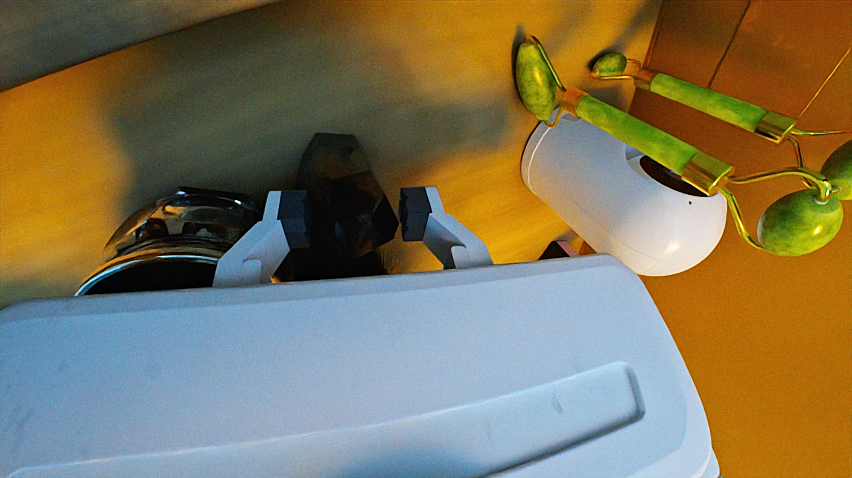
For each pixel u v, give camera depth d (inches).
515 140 7.31
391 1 4.30
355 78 4.94
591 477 2.21
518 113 6.77
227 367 2.28
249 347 2.42
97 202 4.41
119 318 2.29
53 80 3.20
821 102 4.14
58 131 3.56
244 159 5.09
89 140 3.82
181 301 2.53
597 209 5.80
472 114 6.35
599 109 4.48
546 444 2.43
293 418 2.16
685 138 6.78
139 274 3.45
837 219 2.16
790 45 4.23
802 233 2.35
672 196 4.78
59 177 3.92
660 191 4.90
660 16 6.14
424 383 2.54
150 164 4.43
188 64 3.79
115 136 3.95
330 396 2.32
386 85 5.24
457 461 2.25
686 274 8.08
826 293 4.88
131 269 3.35
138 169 4.39
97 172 4.13
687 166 3.36
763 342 6.36
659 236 4.87
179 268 3.65
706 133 6.24
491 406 2.59
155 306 2.44
